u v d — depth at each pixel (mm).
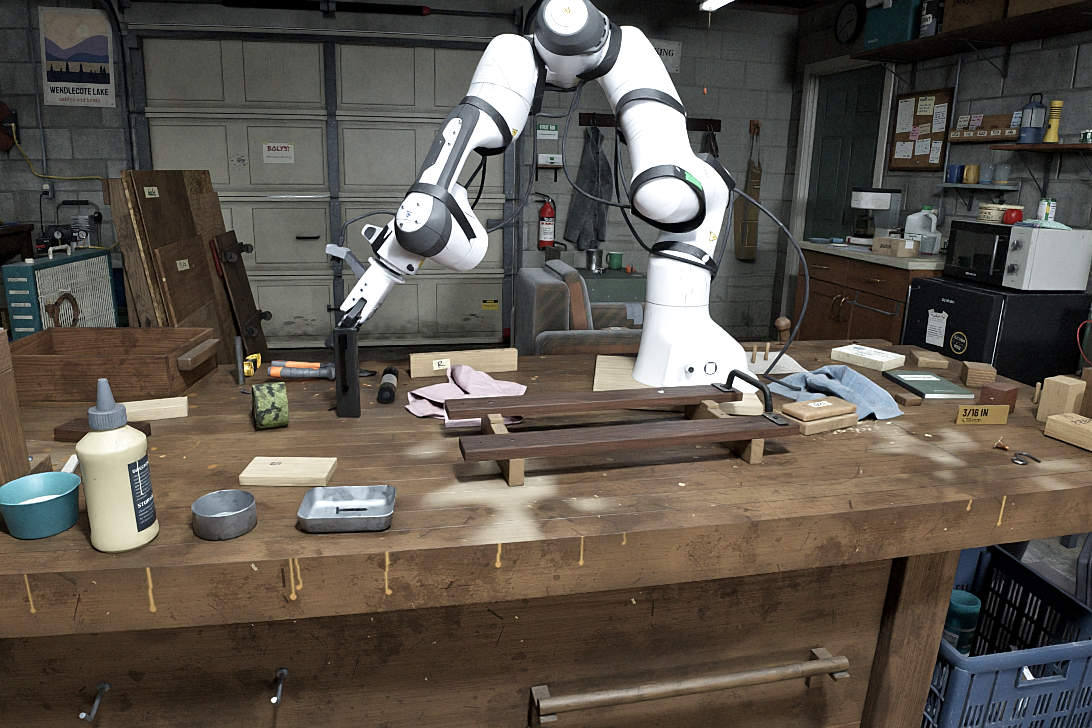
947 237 3782
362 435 1002
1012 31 3028
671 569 771
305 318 4935
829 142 4914
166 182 2693
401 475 874
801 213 5241
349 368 1052
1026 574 1272
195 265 2869
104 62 4288
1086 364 2724
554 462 925
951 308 2996
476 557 719
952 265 3182
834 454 971
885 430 1070
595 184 4930
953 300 2983
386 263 1207
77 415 1045
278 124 4581
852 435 1046
